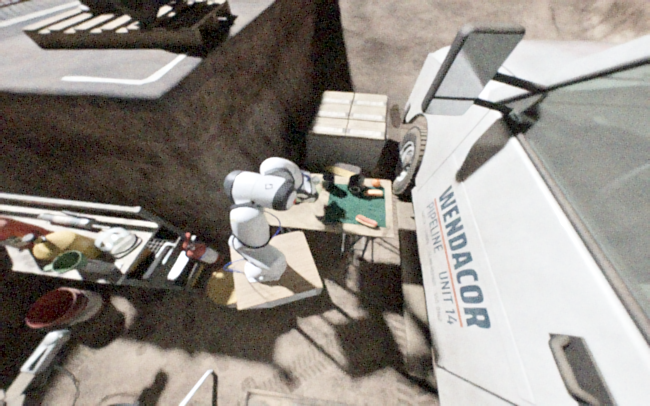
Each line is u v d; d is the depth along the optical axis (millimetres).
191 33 1334
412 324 1215
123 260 1045
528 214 648
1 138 1501
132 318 1598
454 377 866
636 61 513
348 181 1277
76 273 1009
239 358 1444
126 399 1326
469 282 859
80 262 838
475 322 794
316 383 1361
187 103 1196
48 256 902
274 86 2318
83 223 1109
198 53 1328
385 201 1264
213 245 1949
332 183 1249
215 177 1563
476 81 724
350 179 1260
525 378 578
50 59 1302
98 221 1183
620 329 417
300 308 1624
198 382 1297
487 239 797
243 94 1767
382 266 1811
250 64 1826
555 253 555
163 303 1657
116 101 1066
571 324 497
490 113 887
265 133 2072
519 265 652
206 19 1564
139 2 1346
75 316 1451
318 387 1349
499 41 616
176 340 1511
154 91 1034
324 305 1634
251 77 1857
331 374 1387
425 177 1446
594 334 454
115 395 1339
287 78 2676
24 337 1534
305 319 1579
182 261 1586
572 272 511
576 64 634
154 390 1350
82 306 1476
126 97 1042
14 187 1733
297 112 2827
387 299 1654
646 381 375
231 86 1618
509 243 699
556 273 546
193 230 1921
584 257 494
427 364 1106
